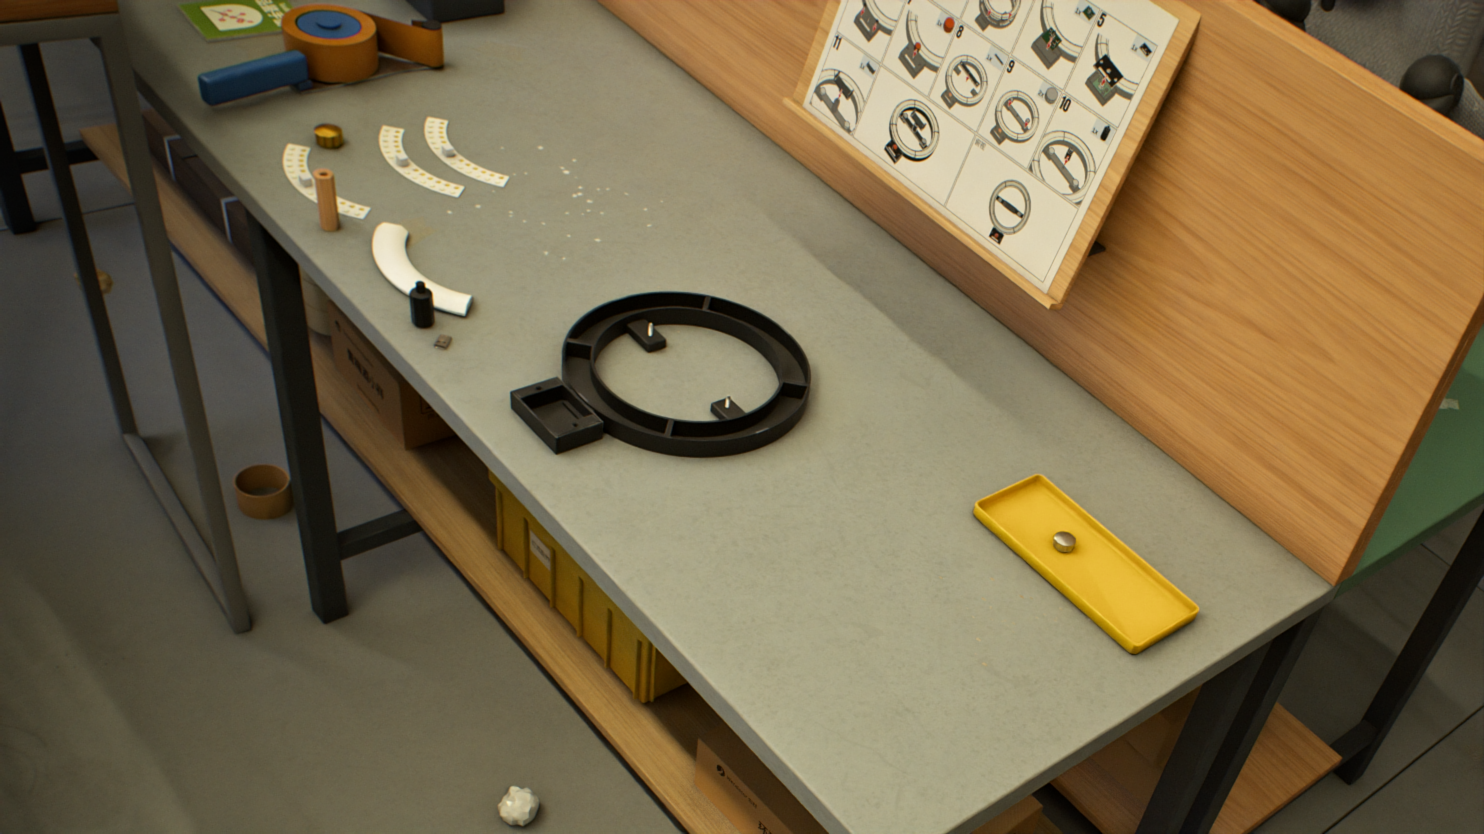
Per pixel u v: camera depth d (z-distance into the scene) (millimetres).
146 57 1806
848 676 1357
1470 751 2633
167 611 2241
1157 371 1651
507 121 1879
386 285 1603
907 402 1656
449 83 1912
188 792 2039
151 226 1752
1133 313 1642
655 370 1600
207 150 1707
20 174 2695
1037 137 1564
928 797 1280
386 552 2414
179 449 2474
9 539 2271
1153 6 1457
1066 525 1562
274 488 2459
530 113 1904
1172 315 1603
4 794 1979
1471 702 2722
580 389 1548
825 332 1713
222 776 2067
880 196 1870
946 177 1644
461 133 1838
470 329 1582
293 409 1997
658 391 1577
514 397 1492
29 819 1962
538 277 1670
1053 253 1575
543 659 2127
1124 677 1431
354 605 2325
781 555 1446
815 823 1904
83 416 2479
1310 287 1462
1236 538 1614
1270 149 1432
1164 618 1495
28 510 2317
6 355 2538
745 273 1761
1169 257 1574
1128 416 1710
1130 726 1417
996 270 1772
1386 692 2370
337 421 2367
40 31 1547
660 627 1349
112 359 2337
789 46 1883
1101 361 1706
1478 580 2196
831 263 1814
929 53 1632
